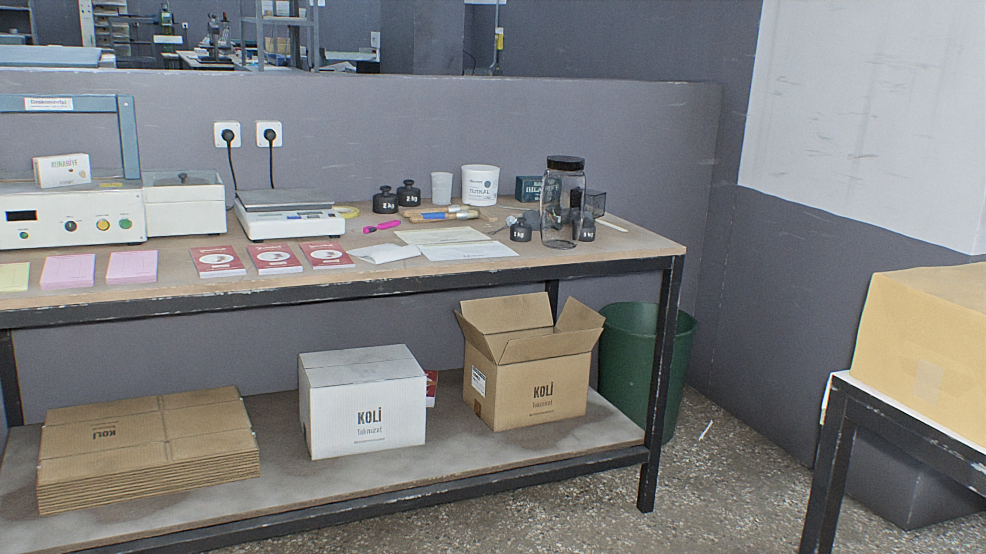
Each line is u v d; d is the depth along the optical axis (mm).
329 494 2146
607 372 2917
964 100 2231
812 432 2847
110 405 2350
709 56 3183
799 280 2845
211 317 2602
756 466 2866
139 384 2574
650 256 2263
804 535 1481
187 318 2573
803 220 2805
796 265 2852
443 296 2911
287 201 2244
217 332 2624
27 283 1734
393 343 2888
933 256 2357
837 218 2668
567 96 2870
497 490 2294
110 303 1731
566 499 2611
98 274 1825
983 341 1151
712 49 3164
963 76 2228
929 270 1348
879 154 2498
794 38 2775
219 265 1884
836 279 2693
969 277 1318
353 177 2650
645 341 2789
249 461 2180
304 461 2296
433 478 2247
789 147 2837
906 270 1344
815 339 2799
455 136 2748
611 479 2738
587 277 3135
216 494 2121
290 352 2744
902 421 1267
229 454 2148
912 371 1262
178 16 12683
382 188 2494
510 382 2476
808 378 2844
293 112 2513
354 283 1937
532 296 2768
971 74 2207
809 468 2870
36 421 2484
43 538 1915
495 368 2450
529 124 2844
